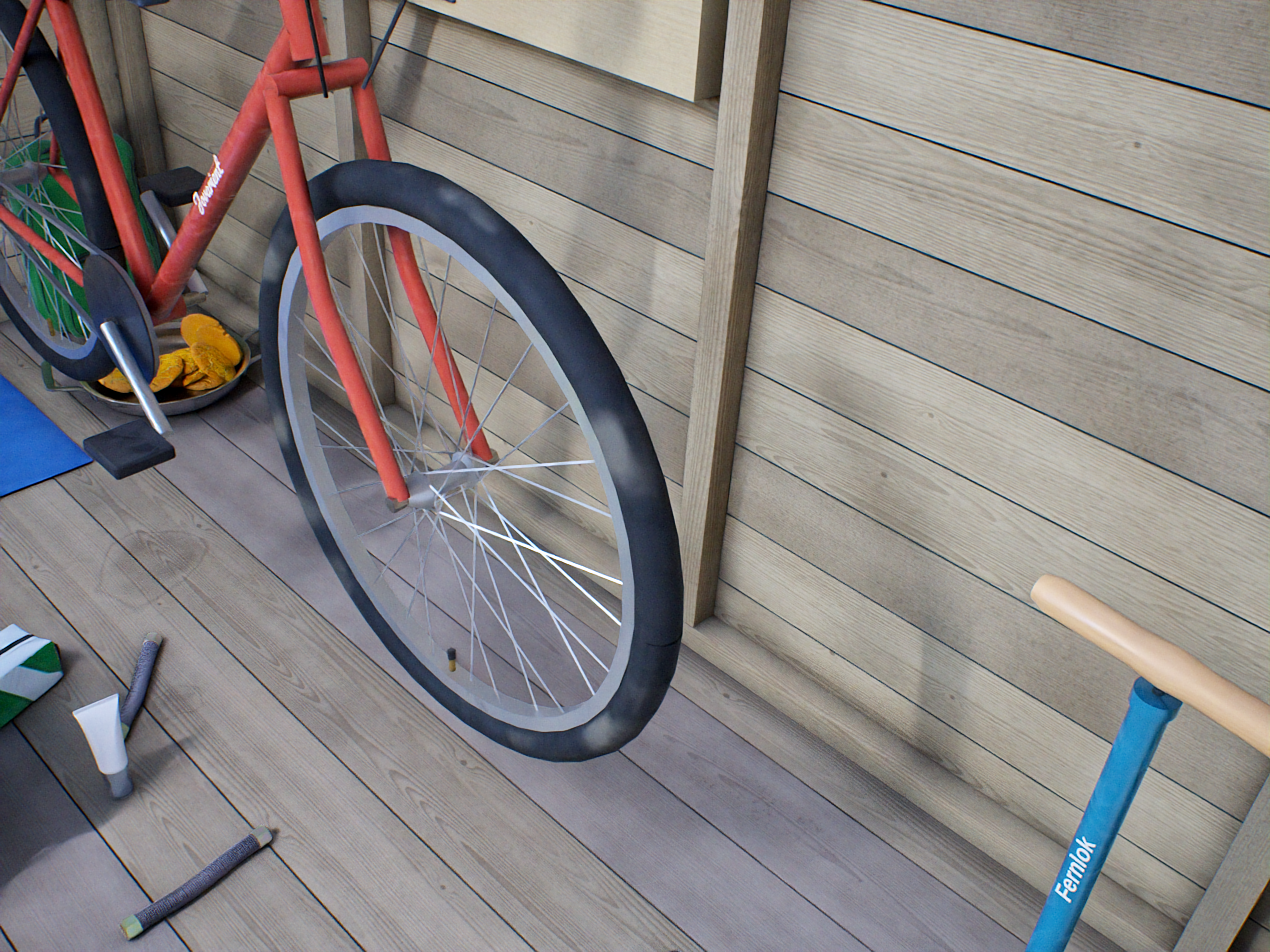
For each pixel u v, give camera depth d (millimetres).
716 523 1704
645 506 993
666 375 1689
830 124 1332
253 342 2492
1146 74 1075
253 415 2278
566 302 982
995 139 1199
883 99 1272
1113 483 1255
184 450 2171
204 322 2377
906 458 1441
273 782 1568
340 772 1588
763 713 1722
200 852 1472
